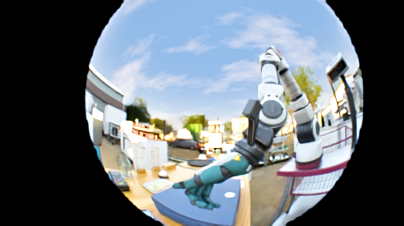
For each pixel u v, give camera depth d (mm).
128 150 1331
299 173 215
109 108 1853
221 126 3288
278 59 335
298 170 236
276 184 1003
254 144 141
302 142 310
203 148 5189
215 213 99
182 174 516
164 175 374
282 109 156
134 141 1399
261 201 639
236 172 122
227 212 105
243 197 252
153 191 173
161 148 1657
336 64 154
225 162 130
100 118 808
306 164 217
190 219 61
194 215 78
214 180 109
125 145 1416
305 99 320
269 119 156
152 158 460
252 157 128
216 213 100
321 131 850
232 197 185
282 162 2084
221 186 274
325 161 153
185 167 739
